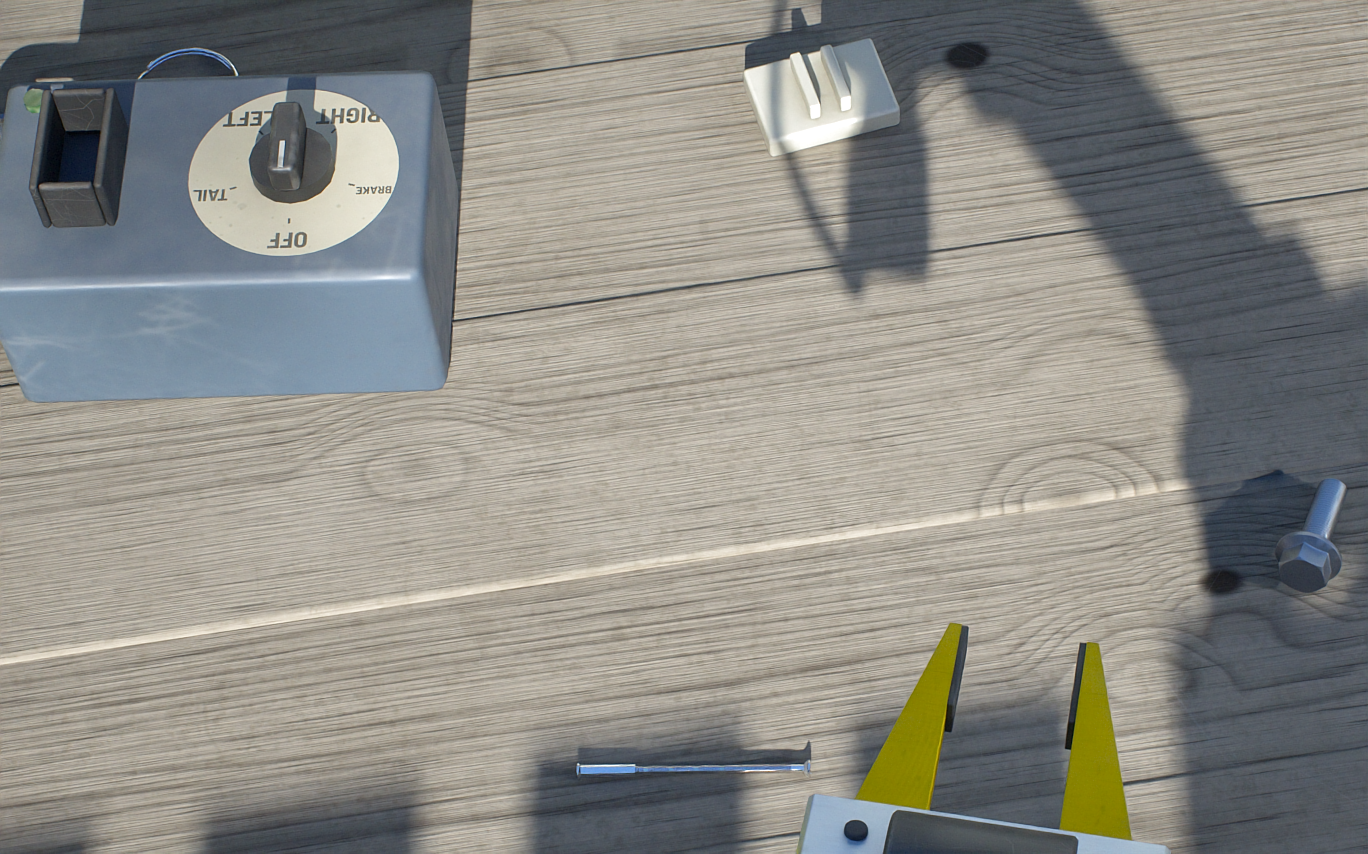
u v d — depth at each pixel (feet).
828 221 4.595
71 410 4.472
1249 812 4.067
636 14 4.825
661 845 4.084
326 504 4.370
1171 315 4.475
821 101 4.656
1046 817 4.075
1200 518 4.308
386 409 4.449
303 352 4.365
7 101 4.418
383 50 4.809
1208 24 4.758
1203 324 4.464
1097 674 2.923
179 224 4.284
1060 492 4.328
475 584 4.293
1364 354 4.426
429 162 4.342
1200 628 4.218
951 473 4.352
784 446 4.387
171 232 4.277
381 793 4.141
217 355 4.370
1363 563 4.259
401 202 4.287
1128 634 4.218
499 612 4.278
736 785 4.125
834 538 4.313
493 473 4.385
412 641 4.260
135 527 4.364
